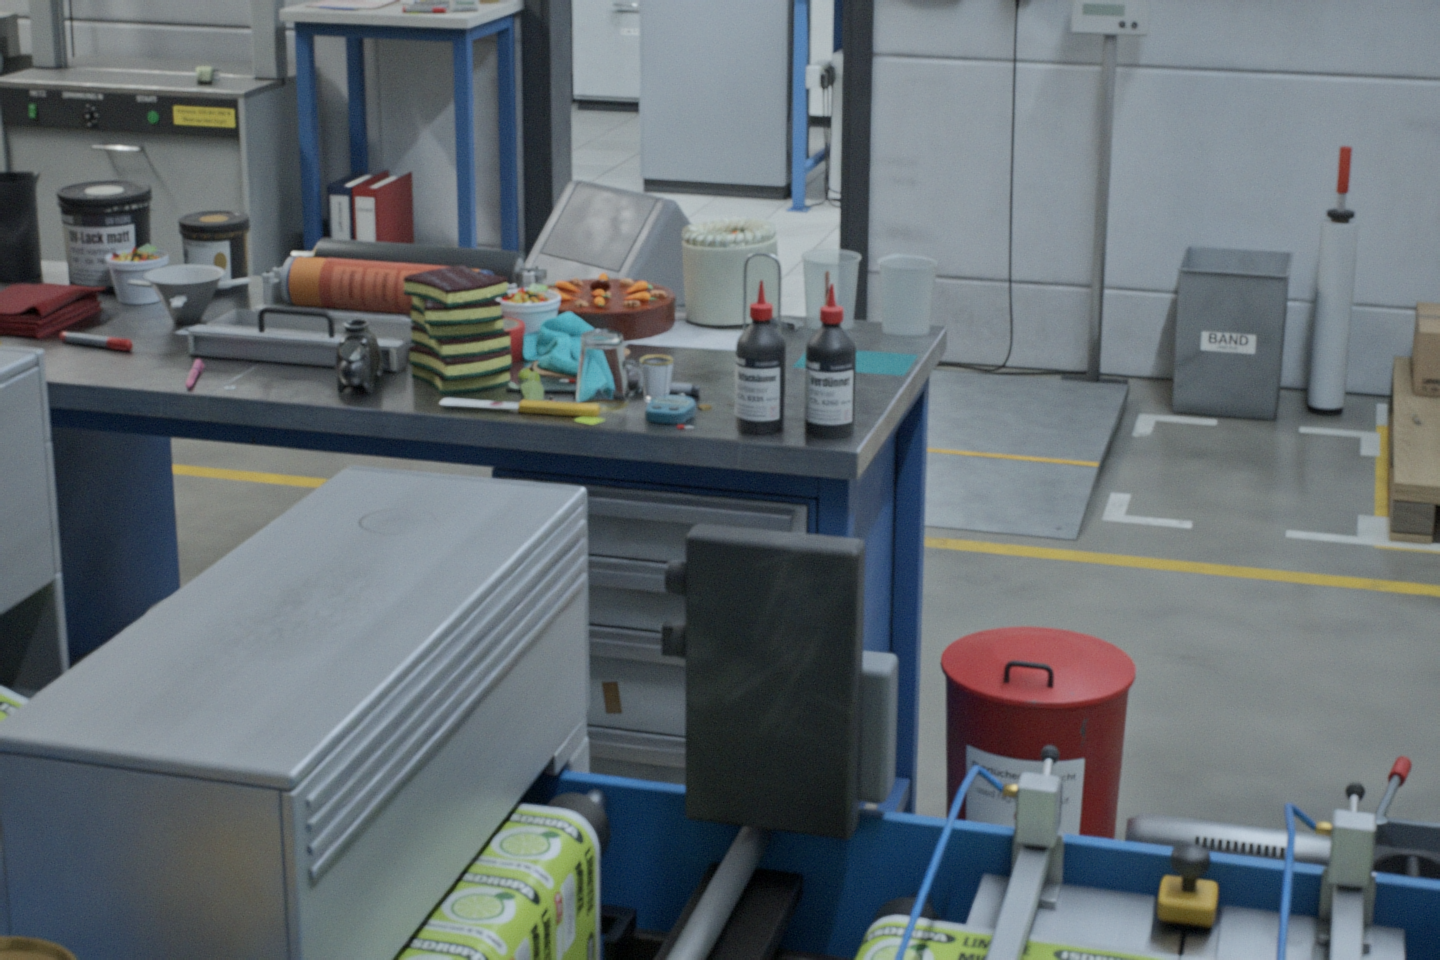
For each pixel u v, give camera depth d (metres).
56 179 7.319
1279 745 4.641
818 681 1.855
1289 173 6.867
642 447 3.374
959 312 7.244
